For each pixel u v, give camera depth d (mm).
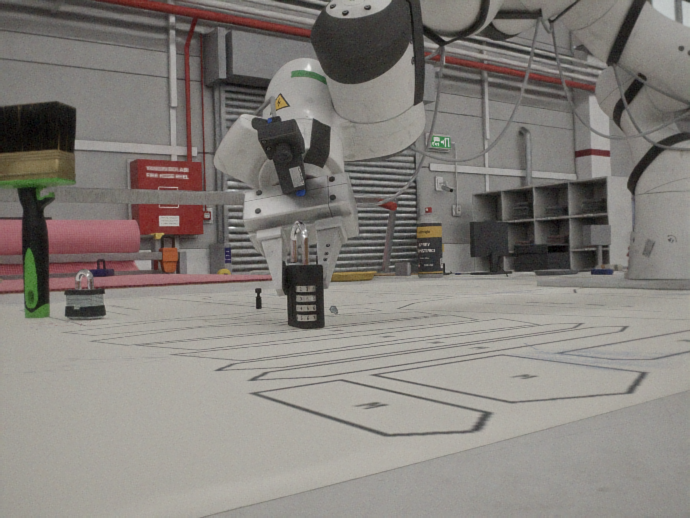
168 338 550
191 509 166
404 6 666
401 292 1137
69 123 810
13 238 3368
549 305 763
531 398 282
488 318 635
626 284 1031
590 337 471
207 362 412
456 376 339
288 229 650
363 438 228
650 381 307
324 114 725
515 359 386
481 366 366
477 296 967
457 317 656
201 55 7092
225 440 231
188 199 1677
